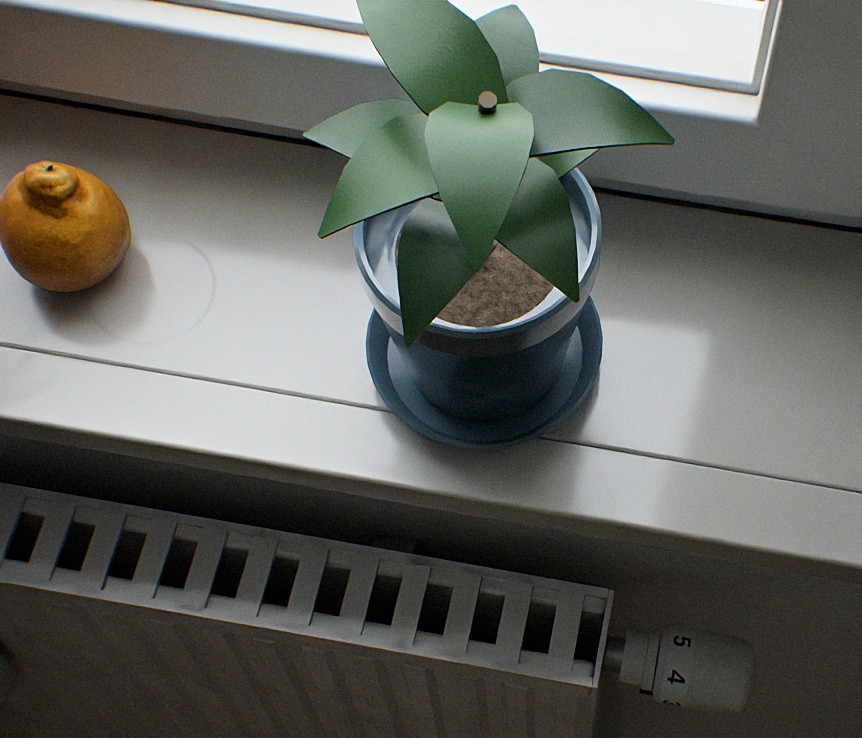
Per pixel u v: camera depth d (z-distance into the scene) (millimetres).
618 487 819
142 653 1036
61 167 814
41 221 816
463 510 832
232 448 828
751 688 936
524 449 829
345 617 932
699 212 898
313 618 935
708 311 868
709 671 930
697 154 822
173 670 1082
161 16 817
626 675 944
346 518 1000
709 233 892
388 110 690
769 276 879
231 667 1028
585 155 694
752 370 852
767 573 950
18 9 822
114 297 869
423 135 651
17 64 867
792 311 869
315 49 809
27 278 840
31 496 966
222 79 842
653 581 999
